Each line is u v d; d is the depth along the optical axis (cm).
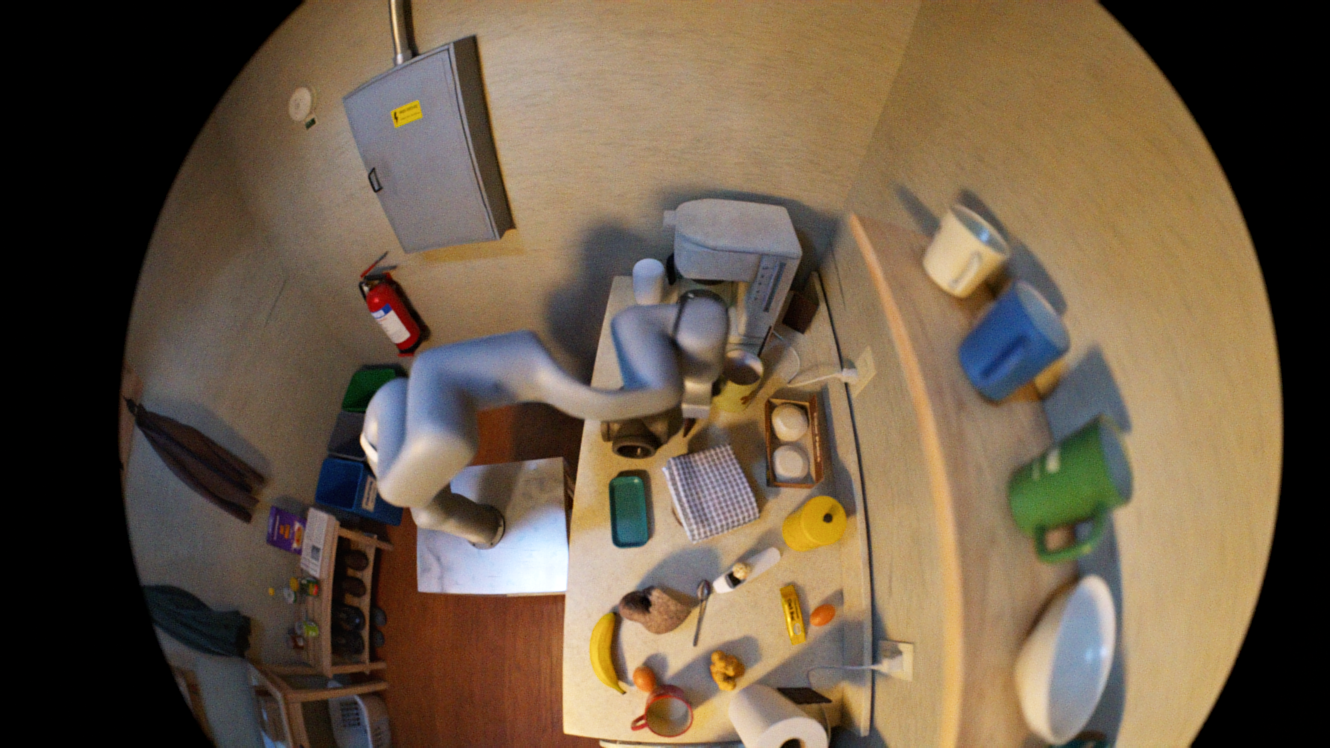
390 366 145.5
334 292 92.4
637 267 79.8
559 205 82.9
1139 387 15.8
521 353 36.3
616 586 67.3
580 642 61.6
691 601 67.7
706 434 83.2
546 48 42.1
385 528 140.2
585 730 53.5
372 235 76.0
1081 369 23.7
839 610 69.0
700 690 59.9
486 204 70.1
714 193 82.1
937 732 34.7
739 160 72.8
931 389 27.6
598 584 67.1
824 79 50.6
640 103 58.6
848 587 68.4
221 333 40.7
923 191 48.7
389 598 125.7
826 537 63.2
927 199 48.1
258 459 68.5
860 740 53.6
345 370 127.4
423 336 118.2
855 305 79.8
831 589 70.9
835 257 89.7
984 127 29.3
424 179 58.2
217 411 43.3
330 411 118.2
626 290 99.7
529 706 118.2
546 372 37.3
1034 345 20.8
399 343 108.2
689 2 35.8
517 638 131.4
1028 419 28.2
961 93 30.5
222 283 34.7
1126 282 15.5
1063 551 16.1
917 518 54.1
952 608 20.7
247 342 57.3
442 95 40.0
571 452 171.2
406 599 127.8
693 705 58.4
